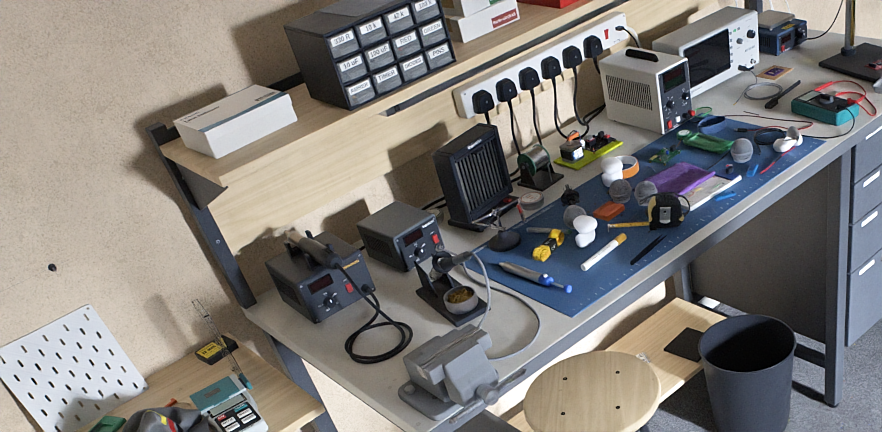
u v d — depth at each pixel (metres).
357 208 1.980
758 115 2.147
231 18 1.635
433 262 1.631
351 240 2.002
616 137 2.185
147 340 1.767
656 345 2.697
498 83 2.008
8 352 1.591
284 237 1.885
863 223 2.261
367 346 1.659
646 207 1.887
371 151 1.904
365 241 1.871
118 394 1.725
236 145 1.510
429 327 1.674
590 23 2.176
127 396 1.737
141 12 1.529
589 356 1.991
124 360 1.718
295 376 1.941
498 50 1.714
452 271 1.819
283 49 1.724
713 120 2.140
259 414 1.592
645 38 2.335
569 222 1.835
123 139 1.589
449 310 1.663
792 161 1.937
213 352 1.795
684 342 2.670
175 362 1.821
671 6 2.354
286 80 1.704
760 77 2.321
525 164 2.010
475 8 1.738
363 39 1.569
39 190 1.529
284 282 1.724
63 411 1.670
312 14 1.584
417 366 1.391
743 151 1.949
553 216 1.924
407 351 1.625
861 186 2.177
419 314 1.715
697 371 2.590
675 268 1.729
